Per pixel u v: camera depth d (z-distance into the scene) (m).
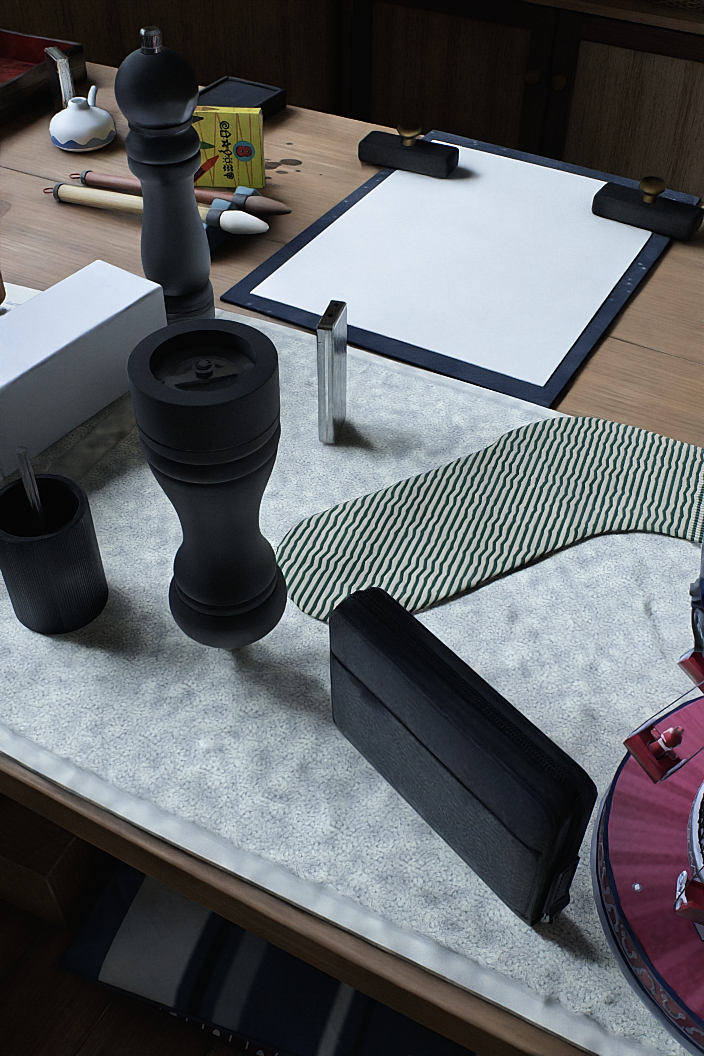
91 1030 1.100
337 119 1.044
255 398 0.415
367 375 0.724
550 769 0.382
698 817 0.438
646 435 0.675
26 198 0.923
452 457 0.662
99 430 0.680
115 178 0.919
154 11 1.588
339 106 2.218
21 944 1.167
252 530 0.482
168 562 0.595
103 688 0.531
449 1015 0.423
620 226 0.879
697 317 0.787
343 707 0.476
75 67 1.101
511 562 0.592
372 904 0.449
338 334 0.621
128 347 0.689
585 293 0.802
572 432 0.676
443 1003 0.423
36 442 0.654
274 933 0.461
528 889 0.412
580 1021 0.413
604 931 0.433
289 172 0.958
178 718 0.518
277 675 0.538
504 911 0.447
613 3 1.798
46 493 0.548
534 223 0.881
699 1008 0.388
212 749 0.506
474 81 1.997
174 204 0.690
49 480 0.542
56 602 0.539
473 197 0.915
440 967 0.429
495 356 0.741
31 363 0.628
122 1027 1.102
